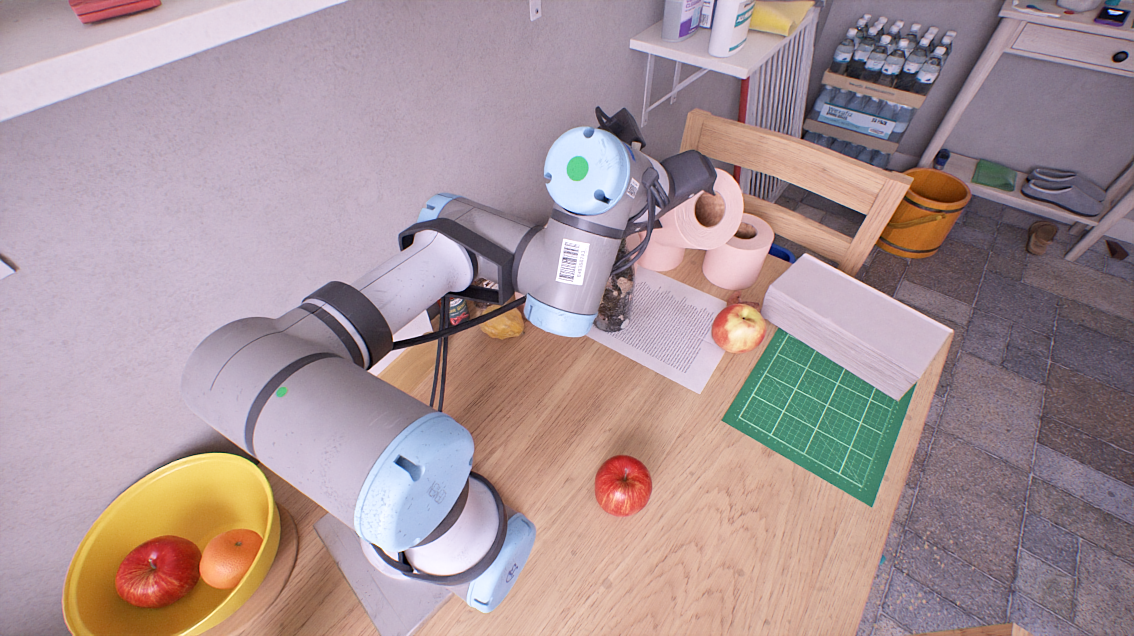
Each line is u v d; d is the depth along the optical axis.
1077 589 1.249
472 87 0.737
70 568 0.528
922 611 1.225
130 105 0.433
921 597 1.245
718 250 0.878
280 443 0.259
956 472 1.451
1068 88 1.903
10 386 0.456
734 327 0.781
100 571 0.552
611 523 0.653
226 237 0.550
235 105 0.498
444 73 0.685
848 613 0.581
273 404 0.265
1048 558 1.297
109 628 0.518
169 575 0.541
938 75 2.076
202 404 0.284
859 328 0.768
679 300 0.907
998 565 1.288
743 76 0.926
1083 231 2.122
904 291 1.920
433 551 0.367
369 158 0.651
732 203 0.655
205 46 0.287
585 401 0.774
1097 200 1.942
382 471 0.239
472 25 0.686
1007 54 1.947
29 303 0.439
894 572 1.283
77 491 0.547
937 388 1.636
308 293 0.672
